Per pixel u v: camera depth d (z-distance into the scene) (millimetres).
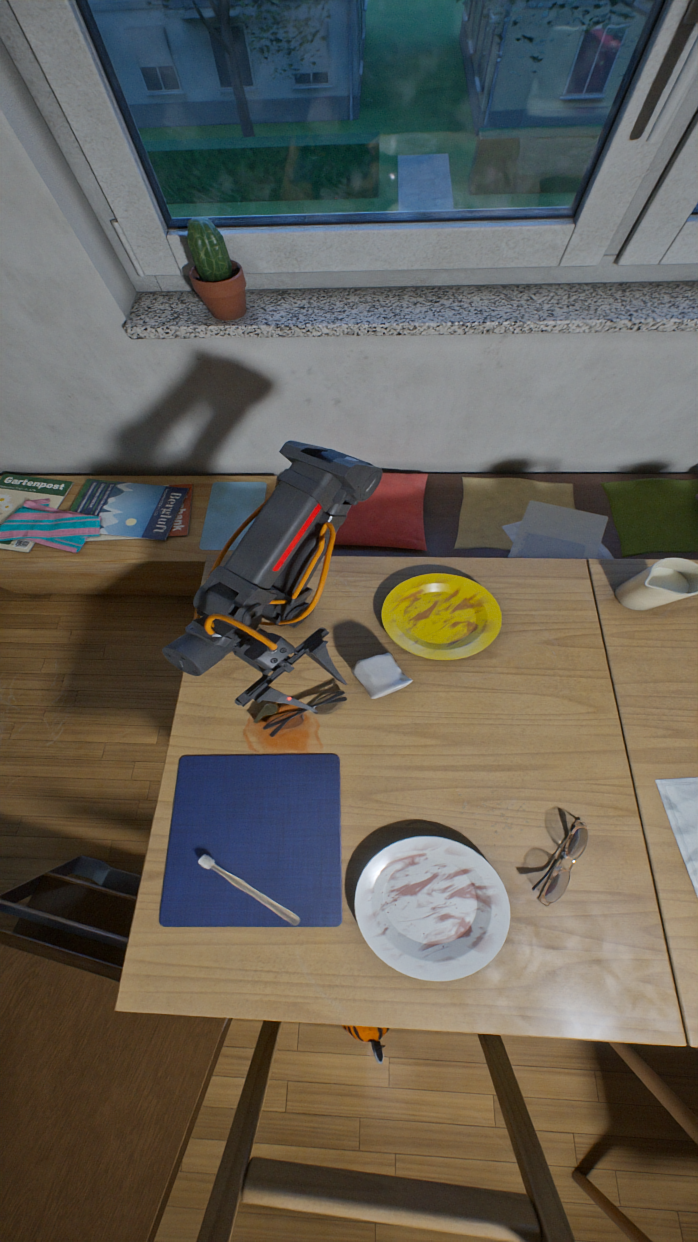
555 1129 987
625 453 1134
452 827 607
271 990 541
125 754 1361
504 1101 611
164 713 1409
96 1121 710
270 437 1109
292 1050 1059
